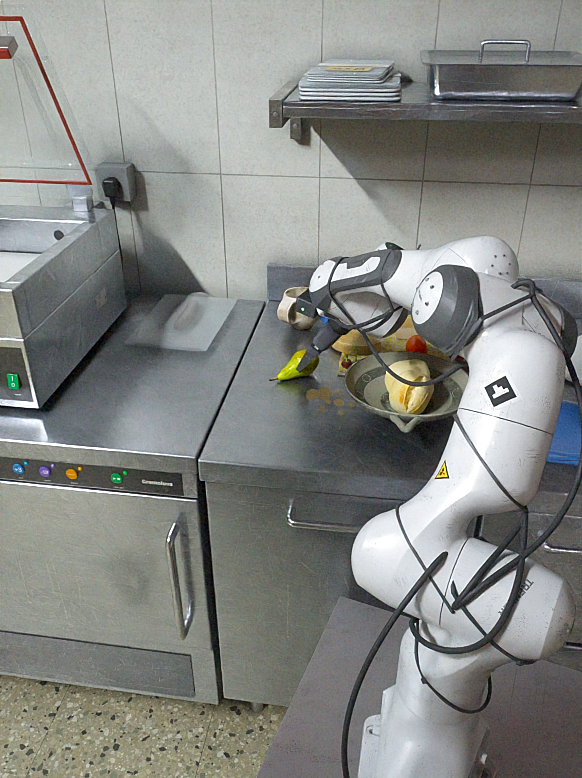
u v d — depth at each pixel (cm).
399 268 103.2
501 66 126.2
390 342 162.7
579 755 96.6
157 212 180.8
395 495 121.9
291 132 162.2
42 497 137.4
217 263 185.7
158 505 133.6
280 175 170.9
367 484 121.6
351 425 133.9
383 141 163.0
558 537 122.7
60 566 147.3
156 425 134.3
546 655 73.1
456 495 76.2
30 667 169.0
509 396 75.2
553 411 76.1
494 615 72.9
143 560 142.3
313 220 175.5
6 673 172.9
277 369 152.9
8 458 133.2
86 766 166.2
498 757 96.4
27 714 178.0
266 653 151.7
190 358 157.5
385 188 168.6
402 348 160.1
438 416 124.9
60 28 161.1
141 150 173.0
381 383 141.6
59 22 160.5
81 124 171.9
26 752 169.3
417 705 85.7
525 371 75.3
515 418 74.8
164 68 162.1
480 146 160.3
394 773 86.7
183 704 180.1
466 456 76.5
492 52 146.8
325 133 164.1
